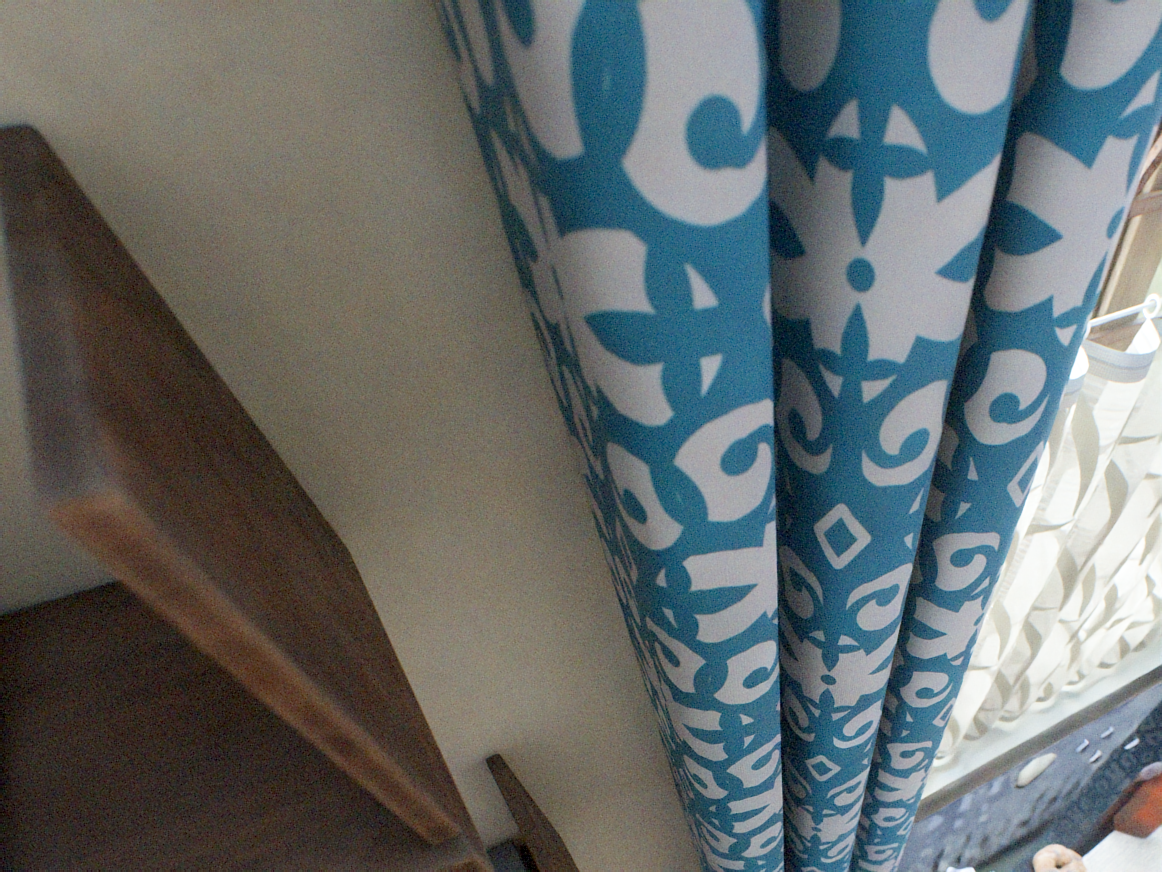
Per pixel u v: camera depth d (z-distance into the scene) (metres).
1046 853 1.082
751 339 0.202
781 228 0.226
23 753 0.232
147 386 0.154
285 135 0.216
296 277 0.242
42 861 0.212
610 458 0.238
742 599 0.287
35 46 0.181
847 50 0.172
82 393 0.120
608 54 0.140
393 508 0.321
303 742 0.238
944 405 0.271
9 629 0.261
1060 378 0.290
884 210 0.198
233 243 0.228
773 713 0.381
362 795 0.228
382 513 0.320
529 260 0.228
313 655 0.164
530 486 0.349
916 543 0.335
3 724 0.238
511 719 0.470
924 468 0.288
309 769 0.233
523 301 0.285
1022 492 0.341
